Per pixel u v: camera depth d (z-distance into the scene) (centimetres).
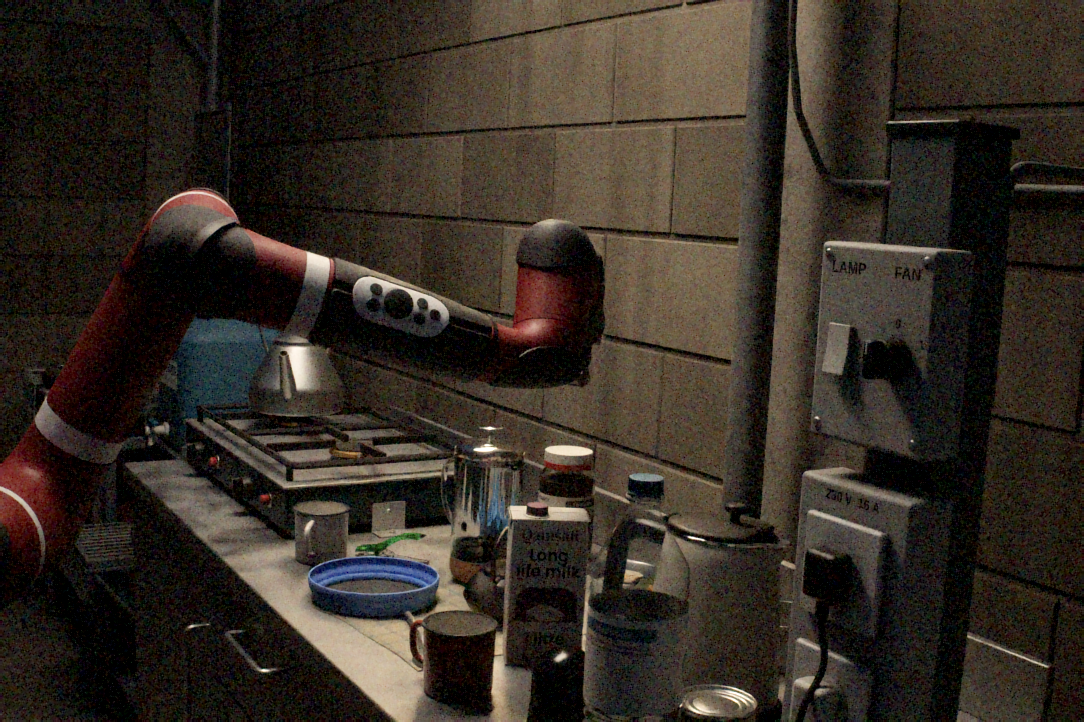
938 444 90.7
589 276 140.5
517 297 139.8
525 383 135.1
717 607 122.7
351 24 335.9
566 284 137.7
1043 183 147.3
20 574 124.5
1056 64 145.2
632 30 222.0
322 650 146.1
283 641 163.2
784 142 175.6
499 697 134.9
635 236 223.4
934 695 98.6
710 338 204.5
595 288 146.3
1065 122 144.2
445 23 286.5
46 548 129.8
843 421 96.8
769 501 192.4
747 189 176.1
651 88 217.4
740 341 178.3
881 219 170.9
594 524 199.6
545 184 249.0
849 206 176.3
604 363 232.1
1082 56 141.9
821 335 98.8
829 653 96.7
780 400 189.9
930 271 88.8
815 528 97.8
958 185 92.4
